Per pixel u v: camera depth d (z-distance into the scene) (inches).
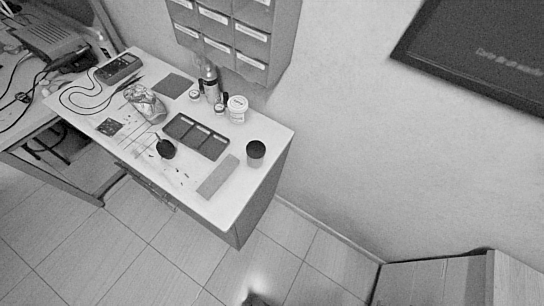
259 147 27.95
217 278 52.92
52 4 50.46
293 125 34.63
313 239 59.34
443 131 22.10
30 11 51.58
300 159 40.96
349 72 22.97
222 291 51.63
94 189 61.83
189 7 21.21
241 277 53.39
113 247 54.67
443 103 20.17
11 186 60.54
